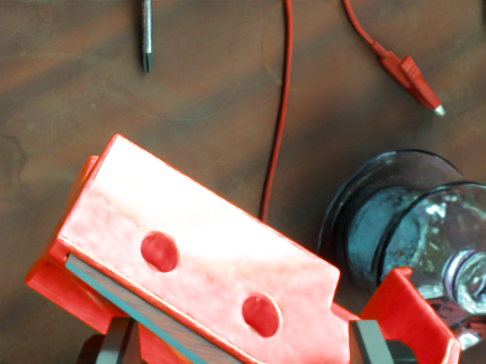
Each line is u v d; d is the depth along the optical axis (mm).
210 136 476
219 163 479
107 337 211
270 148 488
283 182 494
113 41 452
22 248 449
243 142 483
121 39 453
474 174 536
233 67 475
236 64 476
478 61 528
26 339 455
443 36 517
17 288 450
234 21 472
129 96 458
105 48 451
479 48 527
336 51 495
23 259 449
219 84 474
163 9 458
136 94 459
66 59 445
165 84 464
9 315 450
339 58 496
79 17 444
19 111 440
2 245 445
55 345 460
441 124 524
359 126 506
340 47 496
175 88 466
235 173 483
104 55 451
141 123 462
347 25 495
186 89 468
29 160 444
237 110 479
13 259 448
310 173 499
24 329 454
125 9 452
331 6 491
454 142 529
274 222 495
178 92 467
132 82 457
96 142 455
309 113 494
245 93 479
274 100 486
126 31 453
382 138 512
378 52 499
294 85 489
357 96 503
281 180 493
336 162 503
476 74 528
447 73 521
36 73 440
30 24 436
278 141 486
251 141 484
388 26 504
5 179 441
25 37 436
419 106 518
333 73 496
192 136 472
